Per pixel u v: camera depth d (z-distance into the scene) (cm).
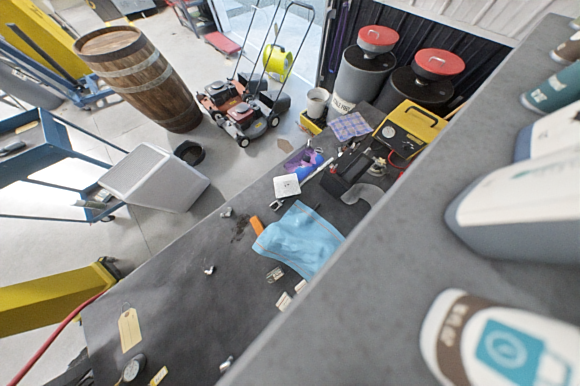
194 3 271.1
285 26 330.2
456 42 98.1
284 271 55.5
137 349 46.4
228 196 157.2
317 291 12.7
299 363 10.8
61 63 213.3
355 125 86.6
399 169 74.5
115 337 47.6
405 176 17.8
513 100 23.3
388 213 15.6
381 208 15.8
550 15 37.0
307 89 234.1
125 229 142.7
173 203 124.0
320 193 68.9
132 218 147.2
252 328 48.6
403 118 67.7
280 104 190.7
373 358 11.0
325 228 61.8
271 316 49.9
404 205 16.0
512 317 8.5
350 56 118.2
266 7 376.3
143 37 125.3
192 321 49.3
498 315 8.9
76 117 206.9
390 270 13.4
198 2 273.5
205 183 150.5
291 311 12.2
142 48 123.6
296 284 53.7
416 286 12.9
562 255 9.0
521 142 18.6
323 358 11.0
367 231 14.8
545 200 9.0
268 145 186.4
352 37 143.2
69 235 140.2
